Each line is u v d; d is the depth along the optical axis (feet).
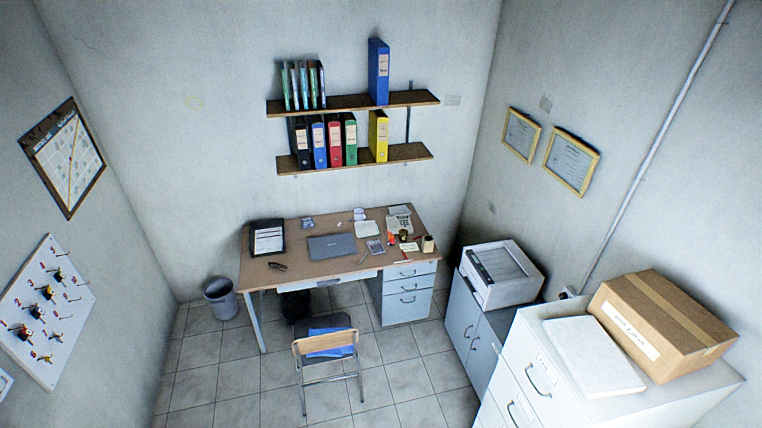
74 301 5.816
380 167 9.404
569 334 4.570
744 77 3.858
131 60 6.742
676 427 4.739
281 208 9.424
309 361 7.433
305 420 7.939
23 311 4.767
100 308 6.614
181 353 9.194
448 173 10.043
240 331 9.728
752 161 3.890
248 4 6.662
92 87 6.848
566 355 4.336
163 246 9.256
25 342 4.729
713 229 4.349
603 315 4.696
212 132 7.866
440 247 11.731
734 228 4.136
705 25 4.142
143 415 7.615
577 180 6.207
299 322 8.189
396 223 9.308
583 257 6.452
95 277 6.593
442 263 11.865
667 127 4.673
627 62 5.131
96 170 7.079
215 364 8.965
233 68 7.227
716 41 4.060
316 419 7.958
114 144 7.536
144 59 6.782
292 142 8.385
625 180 5.419
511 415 5.305
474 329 7.875
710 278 4.456
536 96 7.078
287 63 7.408
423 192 10.228
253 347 9.349
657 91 4.776
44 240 5.345
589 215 6.187
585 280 6.391
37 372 4.858
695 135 4.401
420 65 8.082
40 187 5.501
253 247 8.713
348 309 10.345
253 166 8.554
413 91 8.231
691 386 4.149
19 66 5.415
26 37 5.655
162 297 9.422
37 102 5.699
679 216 4.719
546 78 6.743
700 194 4.437
